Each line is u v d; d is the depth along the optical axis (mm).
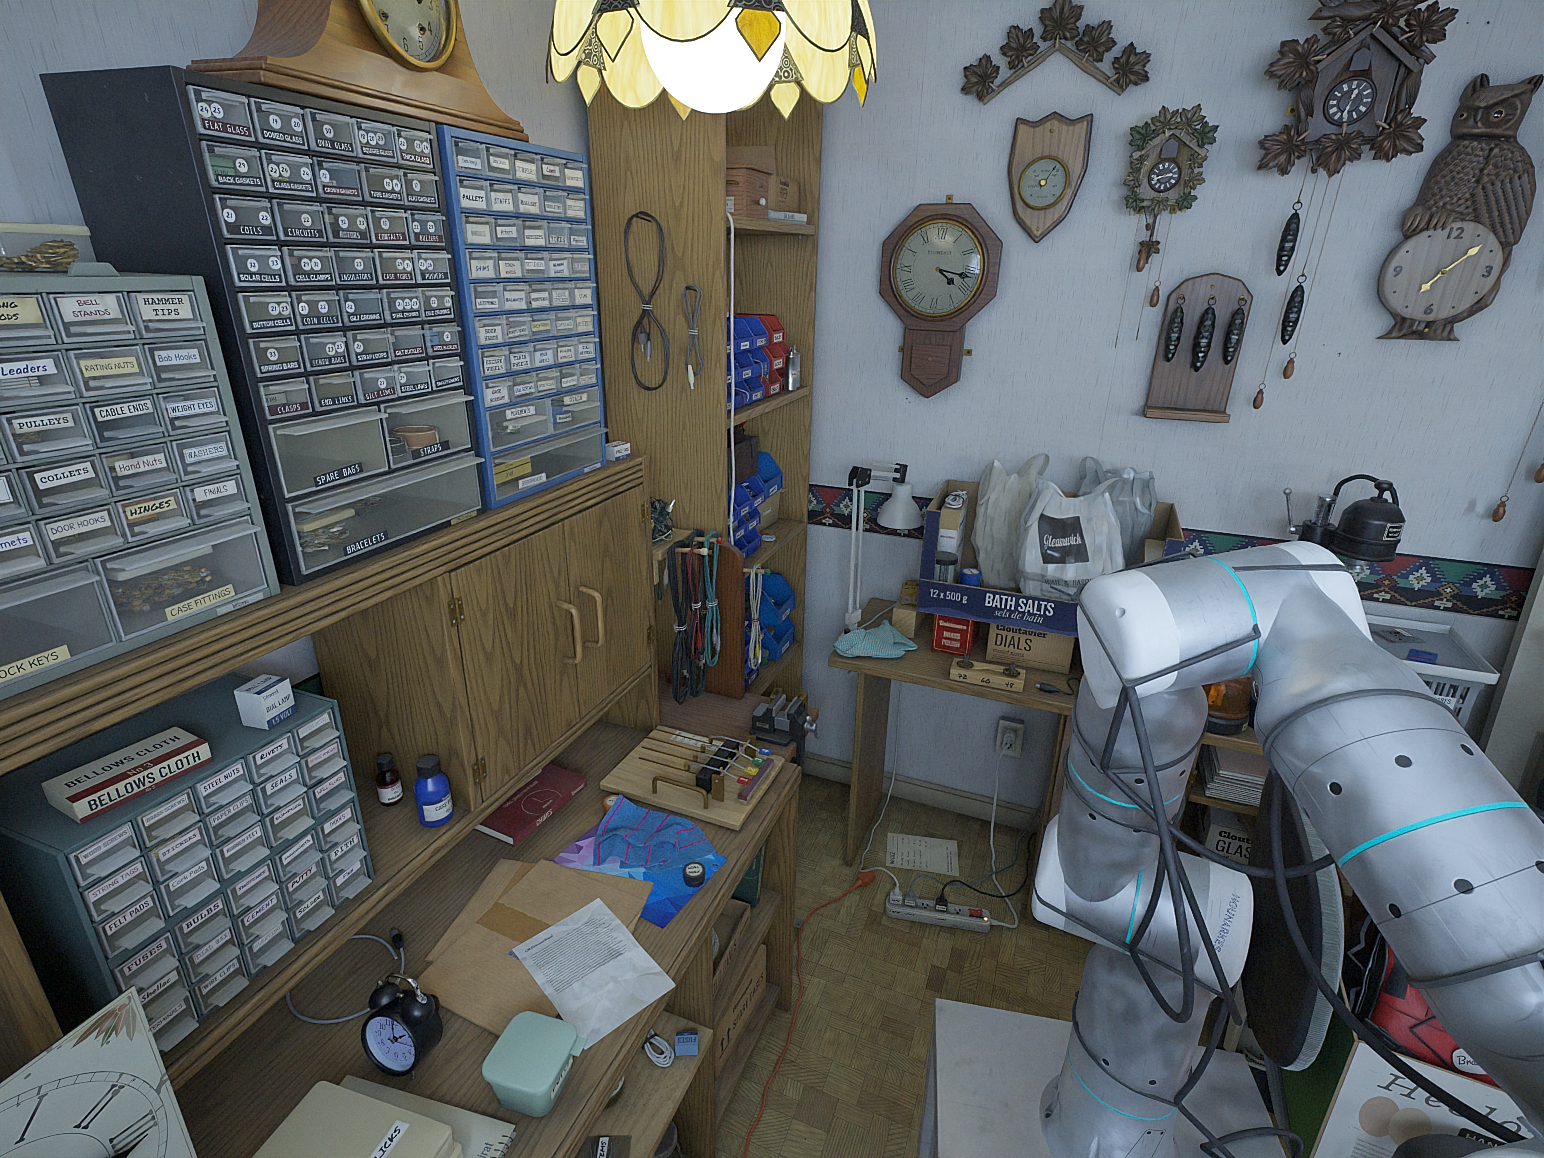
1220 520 1972
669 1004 1436
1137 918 816
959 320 1983
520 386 1181
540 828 1445
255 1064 1029
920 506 2252
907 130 1938
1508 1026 423
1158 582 604
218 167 780
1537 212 1580
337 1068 1024
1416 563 1851
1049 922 874
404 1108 963
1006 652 1985
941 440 2164
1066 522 1837
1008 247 1941
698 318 1662
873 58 1038
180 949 852
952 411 2126
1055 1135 978
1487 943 433
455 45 1027
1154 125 1651
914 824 2496
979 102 1862
